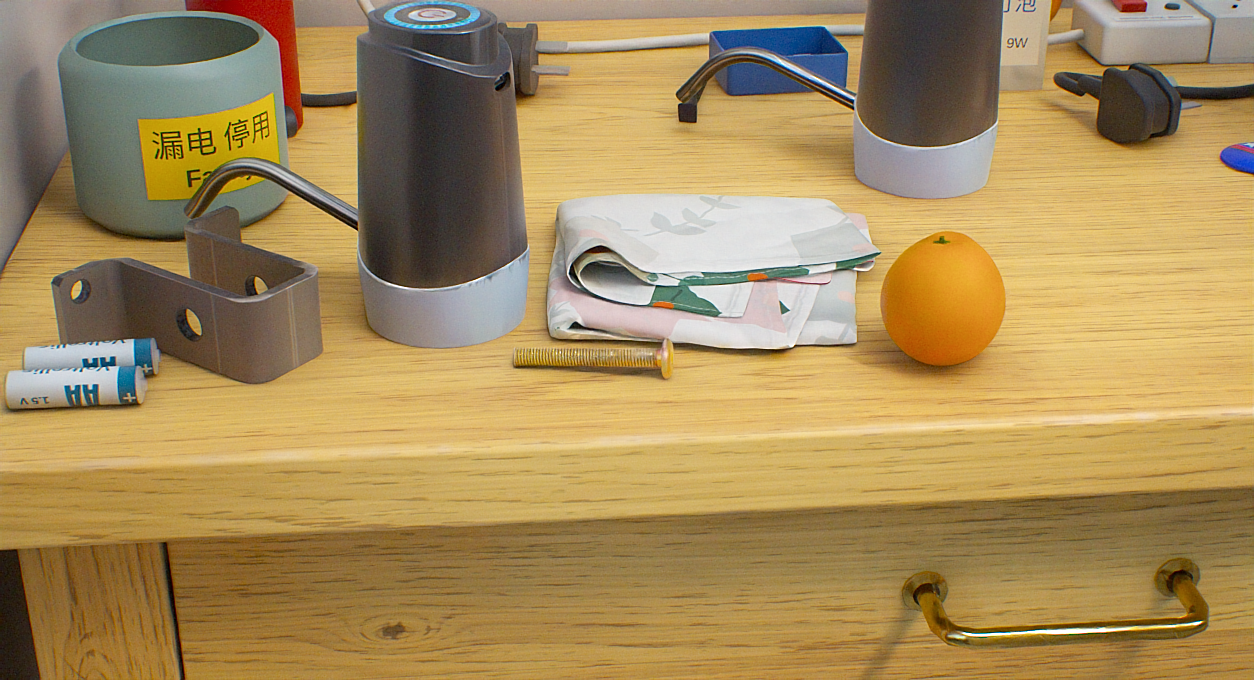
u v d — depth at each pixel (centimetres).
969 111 84.6
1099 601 76.3
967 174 86.1
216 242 72.7
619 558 73.0
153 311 70.6
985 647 71.8
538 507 66.1
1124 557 75.4
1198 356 71.2
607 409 67.1
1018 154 91.9
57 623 71.6
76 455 64.0
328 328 73.3
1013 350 71.7
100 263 70.5
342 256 80.0
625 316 71.6
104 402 66.8
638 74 103.7
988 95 85.0
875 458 66.5
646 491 66.2
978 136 85.4
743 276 75.9
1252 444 67.9
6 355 71.1
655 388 68.7
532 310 74.9
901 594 75.2
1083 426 66.8
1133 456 67.6
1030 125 95.9
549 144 93.1
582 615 74.1
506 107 69.1
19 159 83.8
